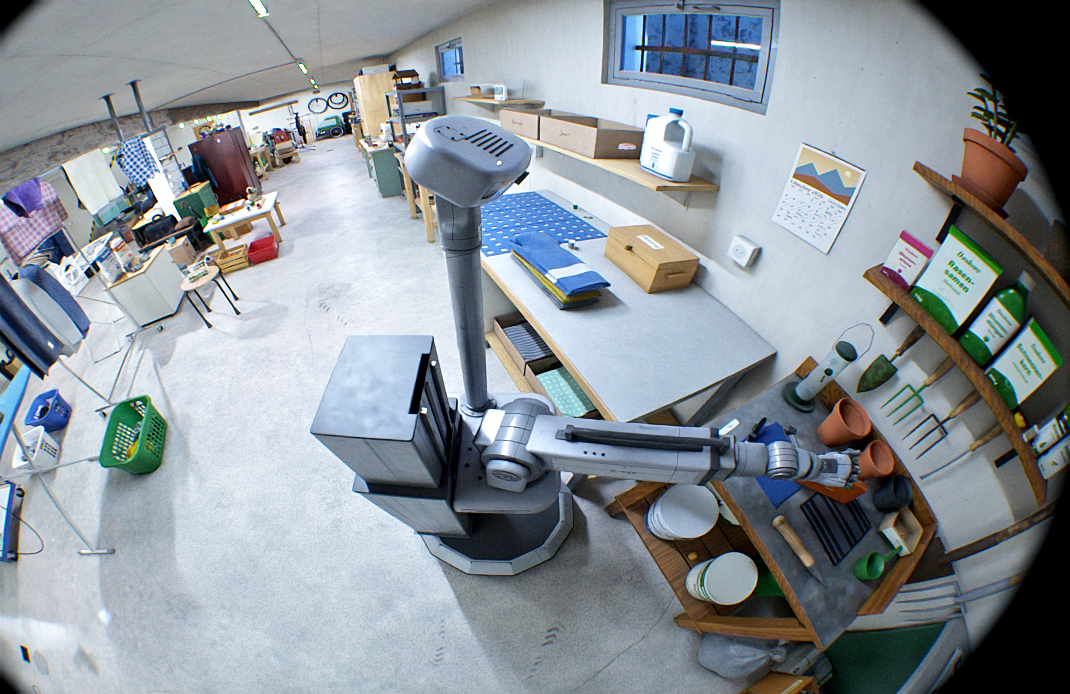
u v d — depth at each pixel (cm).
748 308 100.2
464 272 51.8
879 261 49.8
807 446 67.9
